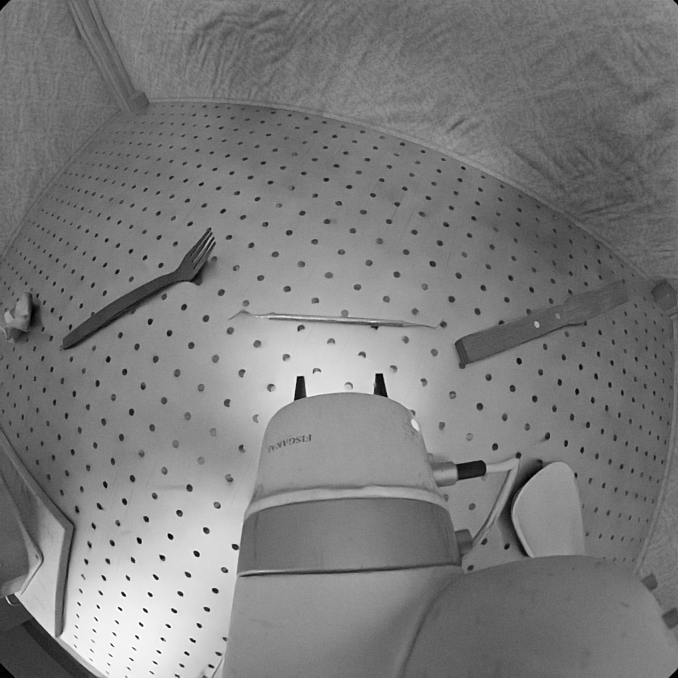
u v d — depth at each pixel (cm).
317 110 28.7
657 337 22.6
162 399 19.7
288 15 16.8
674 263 19.6
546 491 17.5
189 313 21.6
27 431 17.4
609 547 15.9
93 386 19.4
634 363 21.5
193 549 16.3
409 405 20.1
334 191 25.4
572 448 19.1
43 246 23.7
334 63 21.7
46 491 16.0
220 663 11.9
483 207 25.8
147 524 16.5
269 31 19.0
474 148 25.3
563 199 24.5
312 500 6.9
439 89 20.7
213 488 17.9
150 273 22.6
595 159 18.0
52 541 13.3
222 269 22.8
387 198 25.4
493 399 20.3
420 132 26.6
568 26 8.6
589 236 26.0
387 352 21.2
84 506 16.2
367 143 27.9
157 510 17.0
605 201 21.0
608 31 6.7
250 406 19.7
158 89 29.4
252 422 19.4
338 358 20.9
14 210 22.2
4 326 20.5
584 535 15.2
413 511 6.8
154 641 12.7
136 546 15.8
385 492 7.0
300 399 12.3
